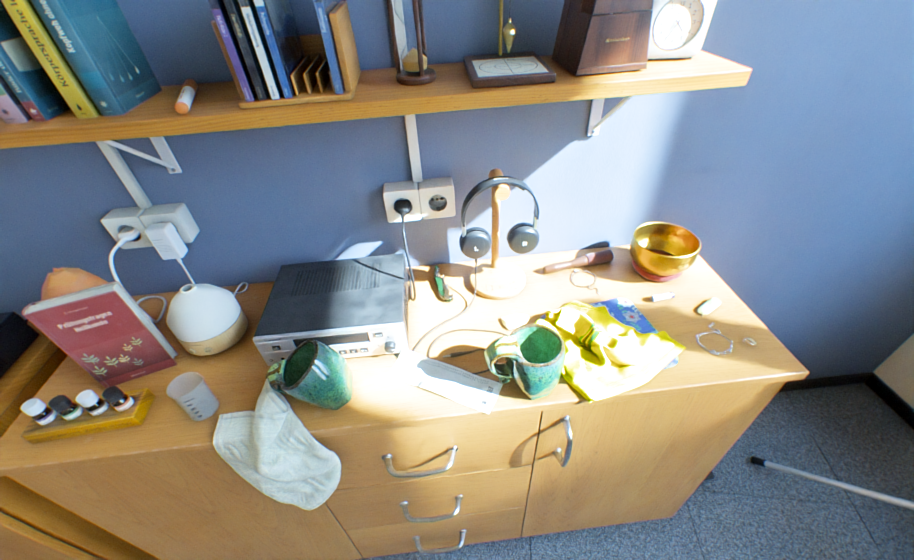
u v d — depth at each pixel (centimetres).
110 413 67.9
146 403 70.8
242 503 84.2
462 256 98.4
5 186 76.5
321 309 76.3
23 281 90.5
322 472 70.4
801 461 136.7
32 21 48.6
